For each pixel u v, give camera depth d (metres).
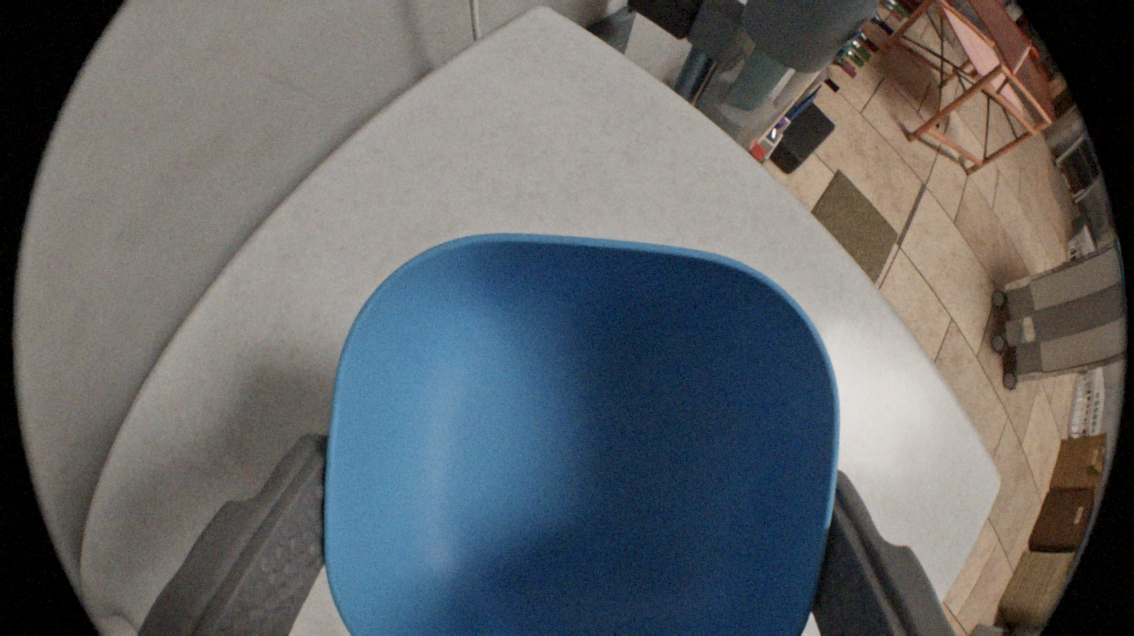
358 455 0.086
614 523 0.111
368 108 0.326
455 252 0.084
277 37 0.196
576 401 0.116
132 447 0.186
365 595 0.080
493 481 0.114
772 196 0.251
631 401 0.116
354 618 0.073
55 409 0.167
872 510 0.225
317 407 0.207
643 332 0.113
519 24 0.256
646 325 0.111
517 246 0.084
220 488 0.192
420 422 0.108
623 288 0.100
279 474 0.071
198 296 0.297
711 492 0.108
